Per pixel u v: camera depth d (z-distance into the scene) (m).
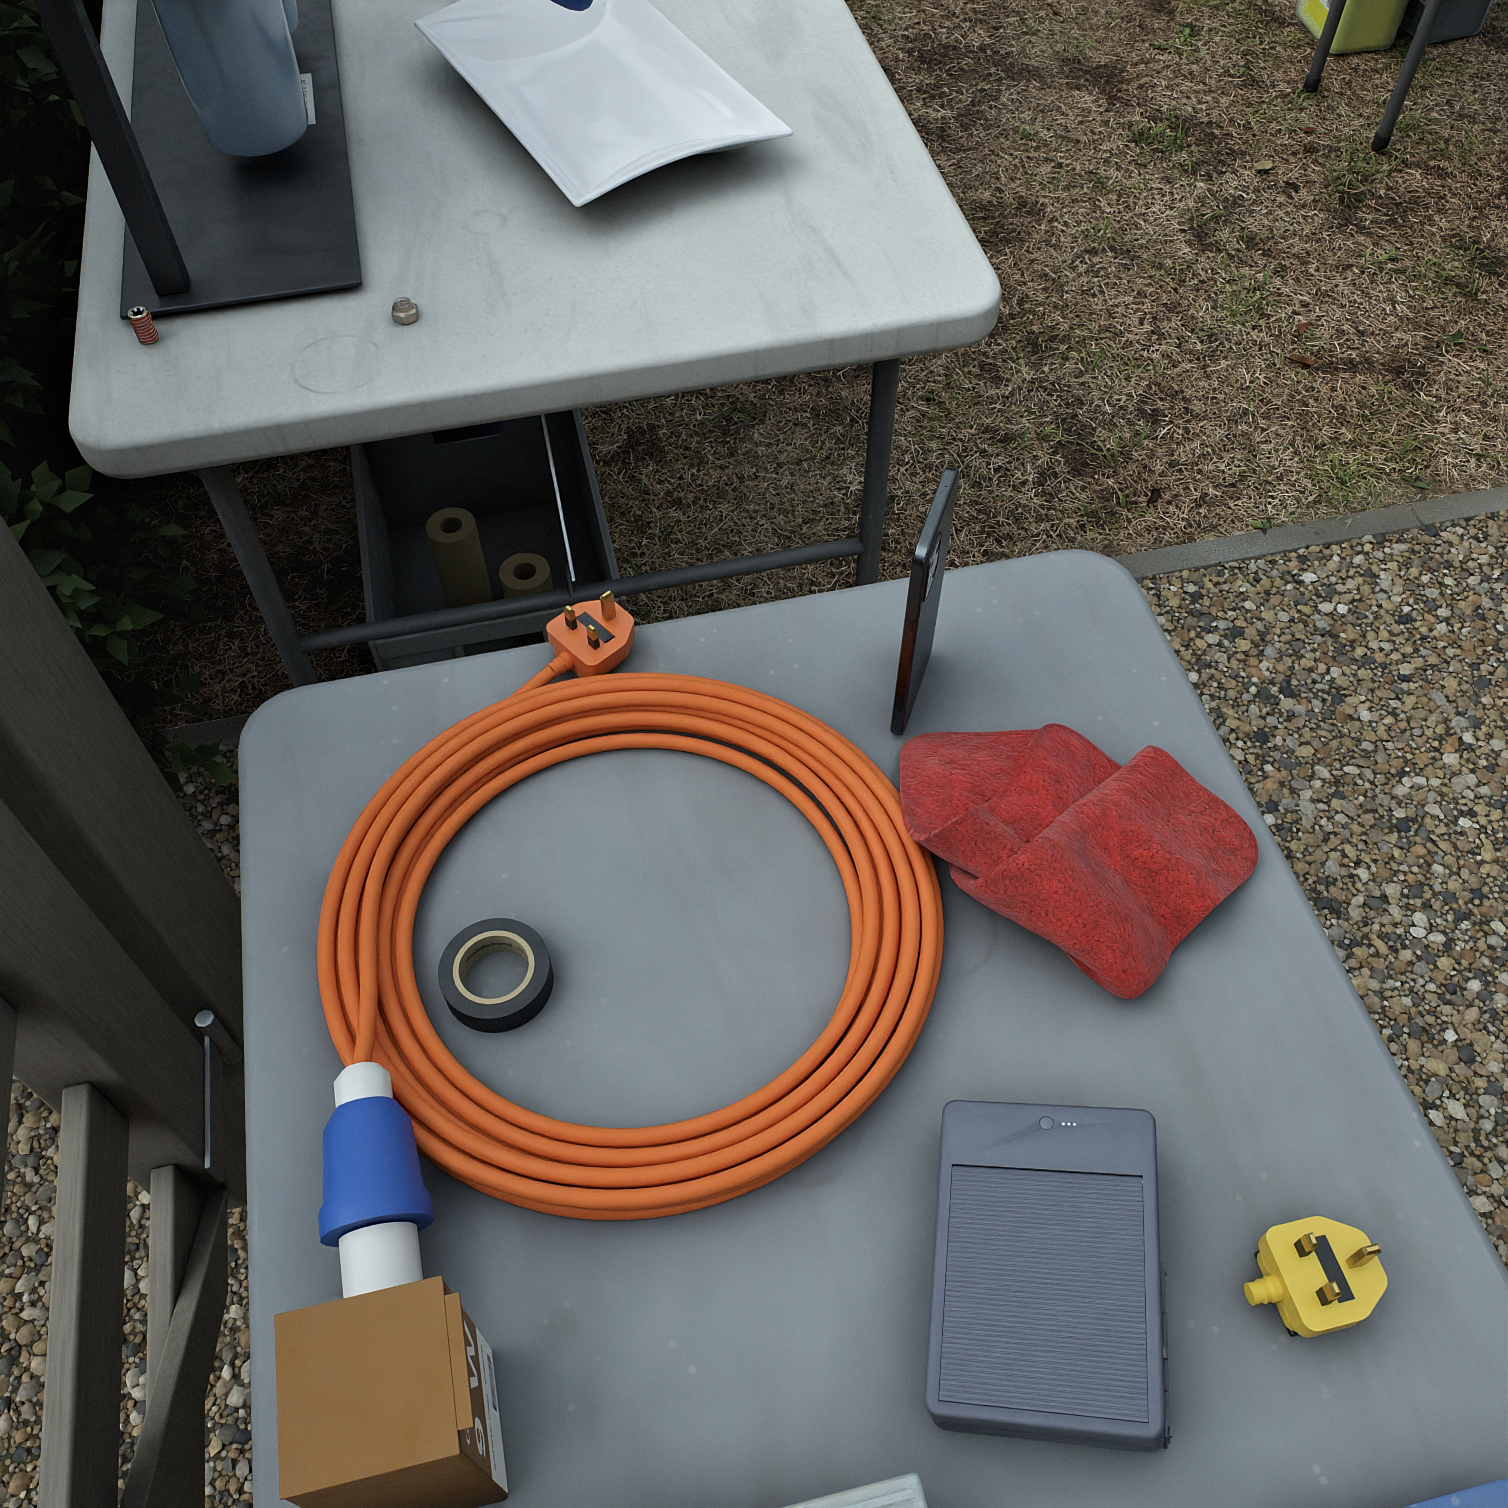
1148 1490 0.612
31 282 1.470
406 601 1.890
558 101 1.268
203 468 1.141
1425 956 1.590
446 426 1.072
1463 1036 1.533
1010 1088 0.722
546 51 1.318
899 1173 0.696
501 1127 0.693
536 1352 0.647
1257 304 2.293
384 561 1.828
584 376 1.064
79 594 1.257
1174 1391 0.636
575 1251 0.674
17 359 1.625
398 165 1.227
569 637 0.873
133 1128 1.153
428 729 0.861
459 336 1.086
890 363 1.219
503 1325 0.654
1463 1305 0.657
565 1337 0.651
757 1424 0.629
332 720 0.865
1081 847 0.760
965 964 0.764
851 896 0.780
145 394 1.048
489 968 0.764
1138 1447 0.595
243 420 1.030
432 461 1.885
